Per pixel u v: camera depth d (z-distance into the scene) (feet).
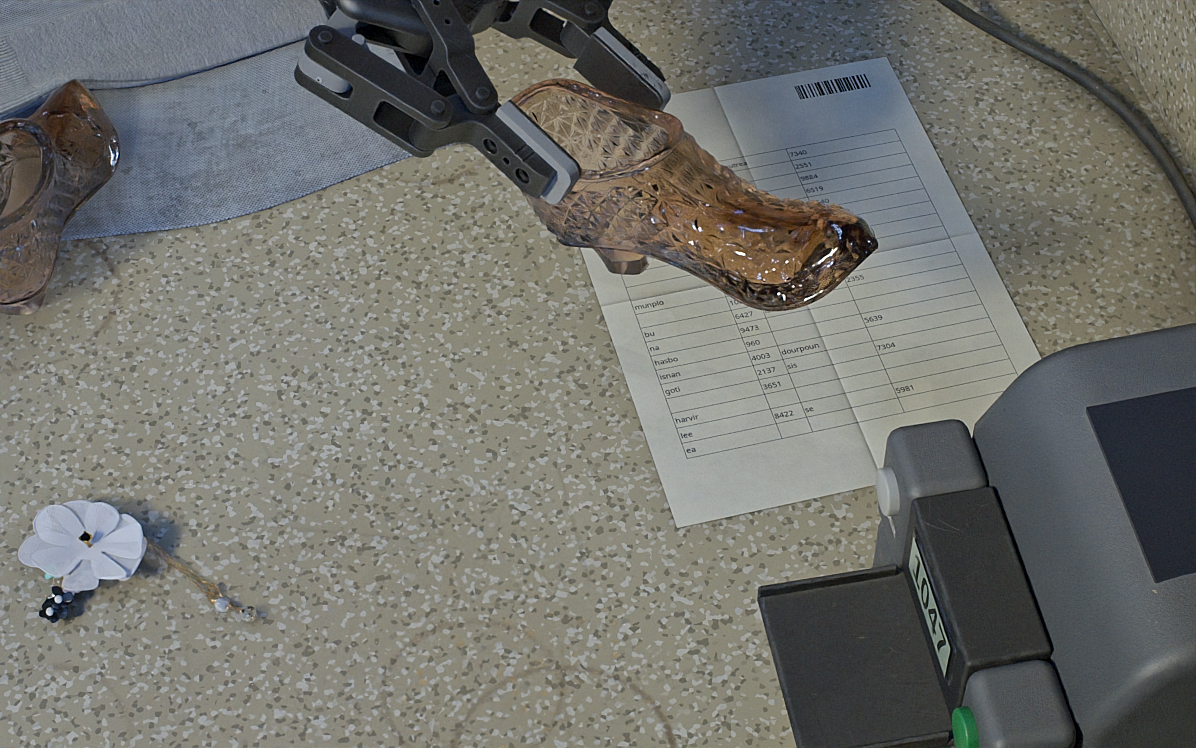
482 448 2.867
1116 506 2.273
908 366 2.945
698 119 3.268
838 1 3.448
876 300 3.024
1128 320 2.997
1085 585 2.261
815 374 2.938
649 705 2.606
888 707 2.402
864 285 3.043
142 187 3.191
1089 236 3.104
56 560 2.717
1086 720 2.221
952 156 3.214
